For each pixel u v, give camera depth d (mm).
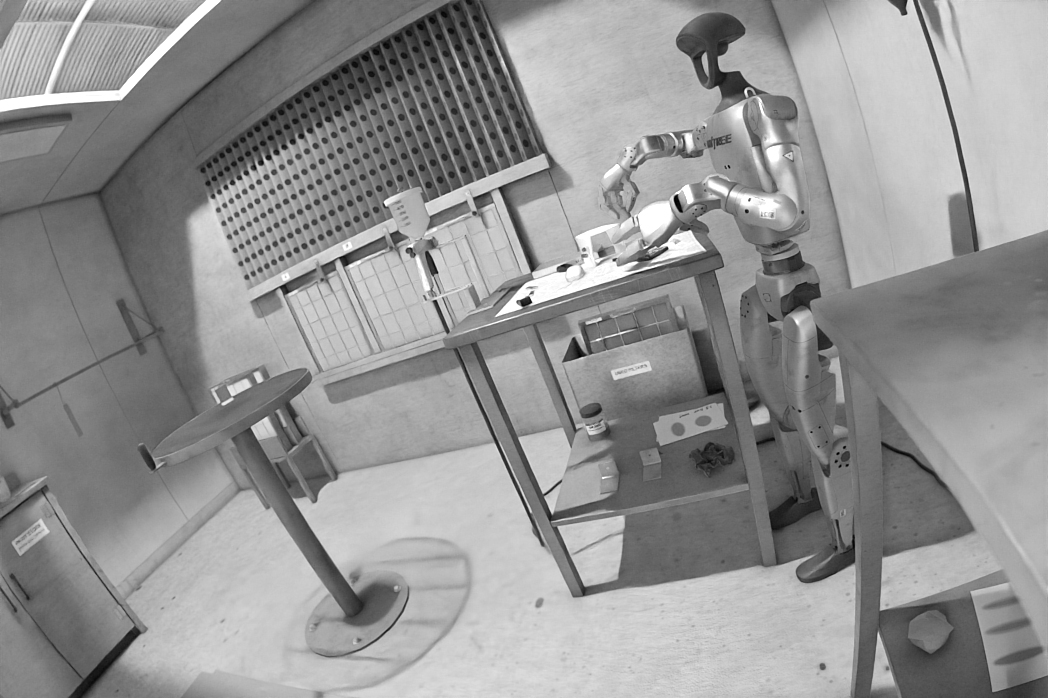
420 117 2089
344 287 2415
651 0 1688
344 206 2321
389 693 1231
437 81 1967
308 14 1980
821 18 1232
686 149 1217
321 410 2806
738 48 1683
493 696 1131
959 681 479
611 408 1954
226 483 3213
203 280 2683
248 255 2549
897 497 1187
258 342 2741
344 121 2160
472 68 1962
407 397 2623
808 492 1291
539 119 1969
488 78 1958
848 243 1790
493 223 2135
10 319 1970
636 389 1901
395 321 2422
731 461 1217
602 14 1752
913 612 635
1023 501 187
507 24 1844
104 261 2661
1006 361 290
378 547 2017
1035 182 589
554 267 1427
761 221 794
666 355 1825
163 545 2593
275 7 1844
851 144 1425
